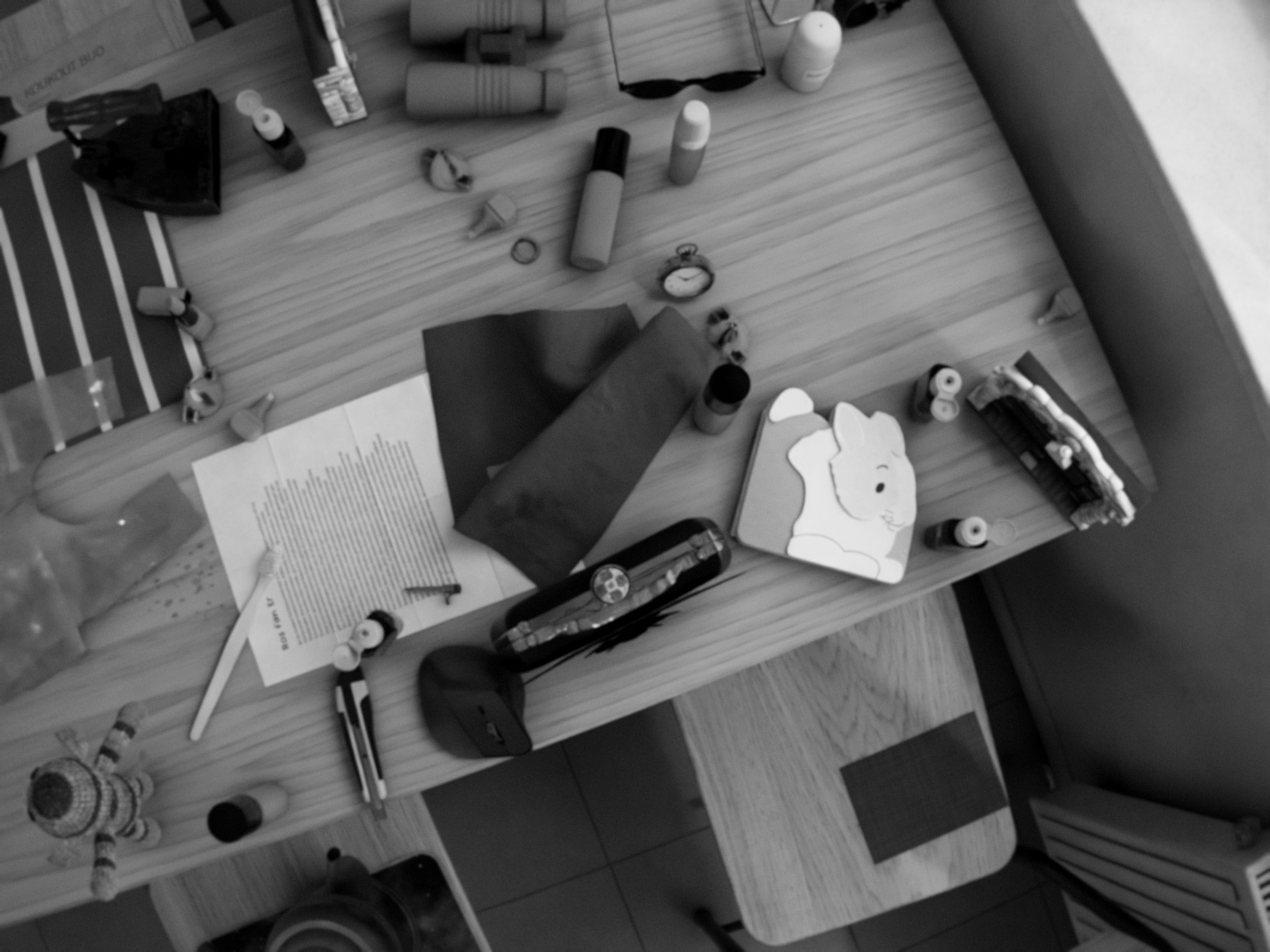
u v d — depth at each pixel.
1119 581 1.296
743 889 1.238
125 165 1.013
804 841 1.248
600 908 1.663
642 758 1.702
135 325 1.023
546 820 1.683
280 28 1.078
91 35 1.386
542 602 0.884
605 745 1.704
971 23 1.155
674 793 1.694
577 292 1.039
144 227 1.038
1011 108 1.148
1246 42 0.907
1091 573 1.365
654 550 0.892
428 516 1.003
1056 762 1.680
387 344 1.028
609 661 0.987
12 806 0.950
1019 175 1.070
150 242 1.036
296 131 1.060
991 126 1.077
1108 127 0.987
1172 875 1.135
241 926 1.214
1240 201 0.881
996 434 1.025
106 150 1.015
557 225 1.049
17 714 0.964
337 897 1.120
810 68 1.026
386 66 1.073
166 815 0.954
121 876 0.943
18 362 1.015
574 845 1.678
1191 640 1.165
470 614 0.990
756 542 0.988
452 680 0.944
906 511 0.992
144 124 1.021
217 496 1.001
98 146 0.974
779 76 1.080
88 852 0.946
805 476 0.995
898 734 1.270
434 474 1.009
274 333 1.027
